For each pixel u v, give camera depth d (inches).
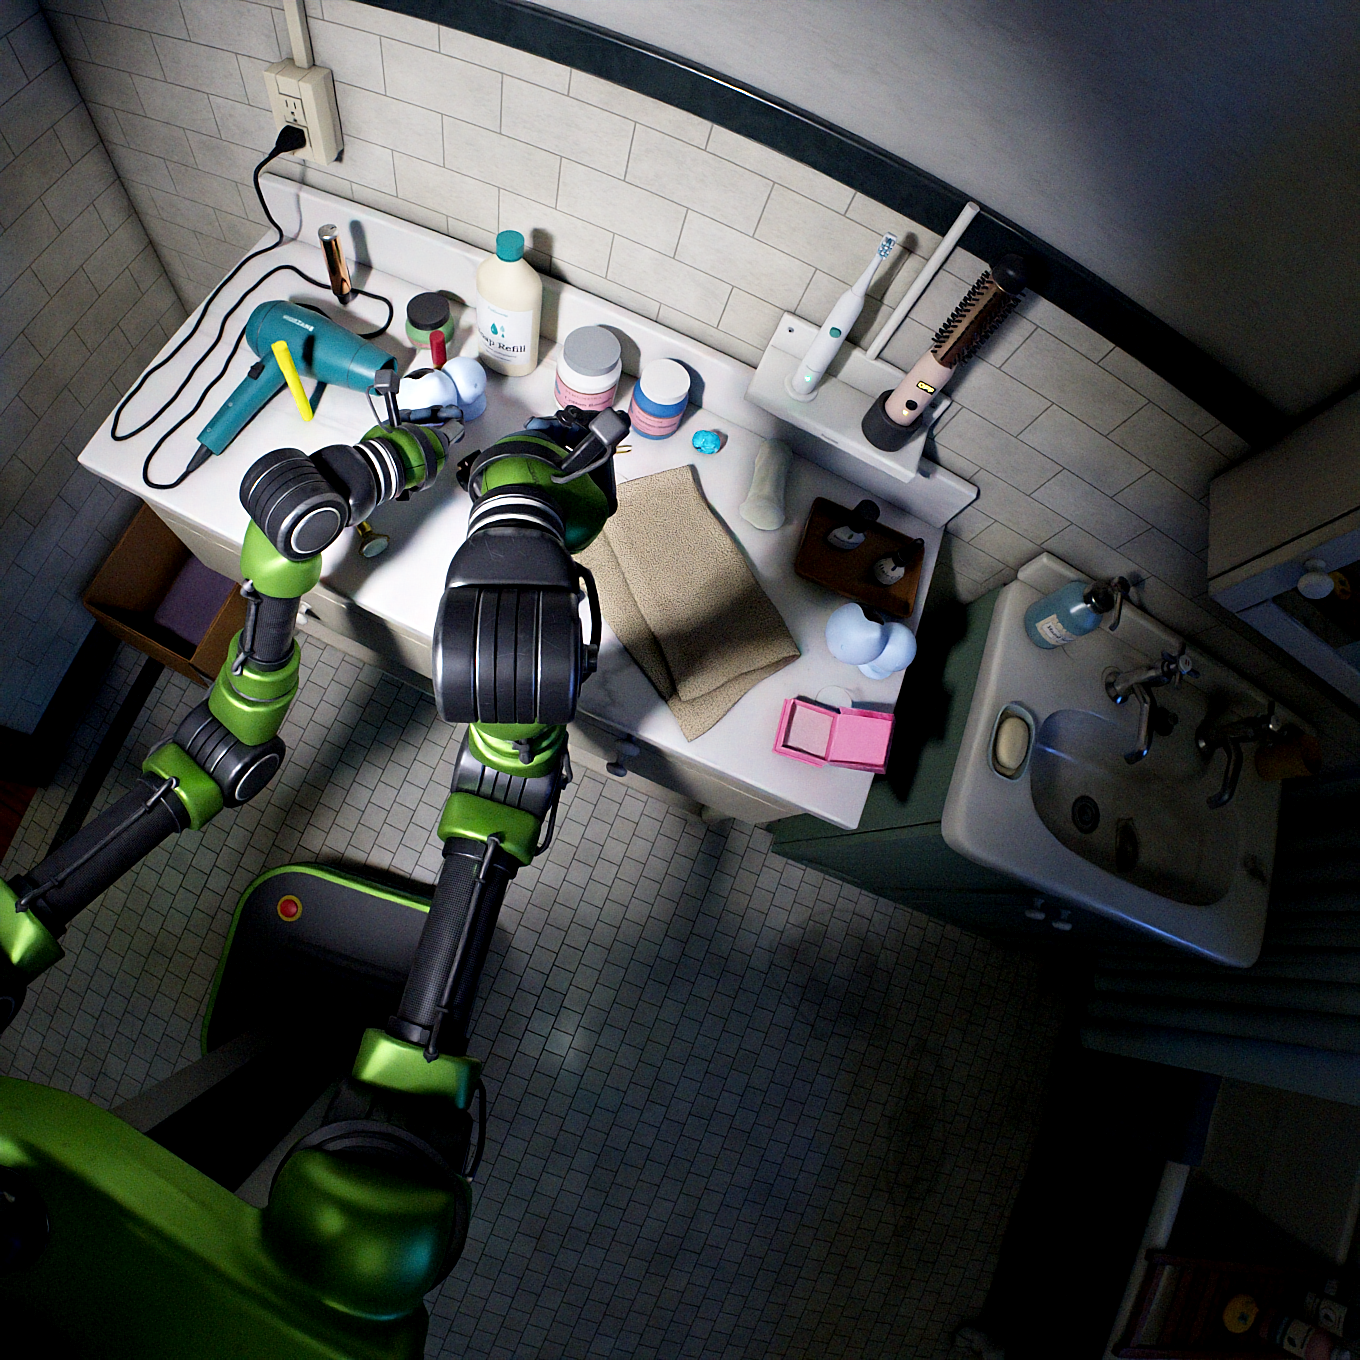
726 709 33.36
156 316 45.30
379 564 31.84
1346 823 39.89
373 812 59.83
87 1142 13.51
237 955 45.47
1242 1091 60.76
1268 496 24.18
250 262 34.59
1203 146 17.29
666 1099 58.43
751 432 38.14
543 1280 51.56
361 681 62.58
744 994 62.47
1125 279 22.74
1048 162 20.25
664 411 34.34
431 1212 15.40
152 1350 11.49
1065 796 43.45
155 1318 11.77
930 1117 62.60
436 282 35.56
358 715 61.73
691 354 34.32
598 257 31.72
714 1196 56.70
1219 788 39.97
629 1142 56.70
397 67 24.69
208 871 55.07
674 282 31.61
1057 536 36.66
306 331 30.73
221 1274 12.63
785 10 18.97
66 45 26.21
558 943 60.34
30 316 34.35
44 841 51.87
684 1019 60.76
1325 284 18.83
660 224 28.77
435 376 30.59
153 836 24.91
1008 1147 63.20
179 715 57.85
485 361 35.45
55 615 48.08
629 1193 55.36
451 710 14.17
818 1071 61.81
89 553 49.51
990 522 38.11
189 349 32.46
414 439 24.86
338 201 32.33
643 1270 53.50
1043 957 69.65
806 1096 60.93
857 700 35.20
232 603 52.63
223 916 54.39
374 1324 13.79
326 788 59.41
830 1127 60.52
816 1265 56.42
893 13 17.88
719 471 37.01
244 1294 12.57
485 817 25.28
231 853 55.97
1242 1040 40.53
